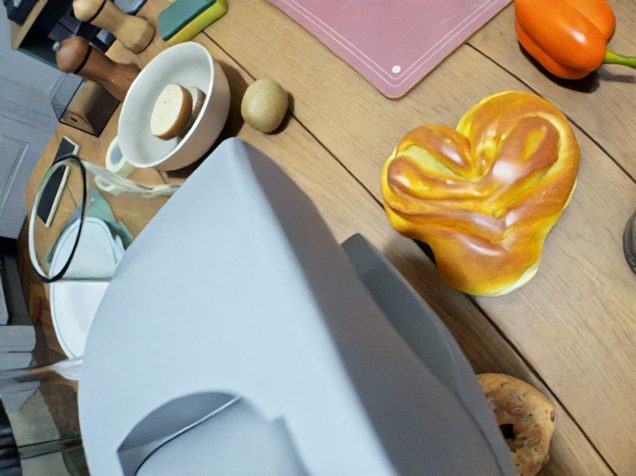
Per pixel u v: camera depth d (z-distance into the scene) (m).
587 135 0.250
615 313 0.225
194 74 0.403
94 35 1.262
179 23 0.426
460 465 0.055
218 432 0.059
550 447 0.229
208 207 0.076
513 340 0.256
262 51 0.397
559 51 0.214
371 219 0.316
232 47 0.419
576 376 0.231
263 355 0.053
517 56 0.279
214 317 0.061
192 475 0.054
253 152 0.100
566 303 0.243
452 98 0.300
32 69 1.570
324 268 0.064
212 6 0.418
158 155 0.406
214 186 0.080
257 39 0.404
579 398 0.227
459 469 0.054
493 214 0.239
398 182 0.271
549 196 0.222
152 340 0.070
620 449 0.203
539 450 0.215
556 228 0.253
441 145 0.251
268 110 0.333
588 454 0.214
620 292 0.226
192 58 0.381
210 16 0.431
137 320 0.076
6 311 1.725
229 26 0.429
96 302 0.443
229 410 0.067
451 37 0.301
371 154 0.324
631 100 0.233
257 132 0.380
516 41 0.281
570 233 0.248
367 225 0.316
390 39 0.326
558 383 0.236
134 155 0.380
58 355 1.744
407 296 0.114
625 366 0.215
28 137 1.842
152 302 0.075
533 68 0.272
